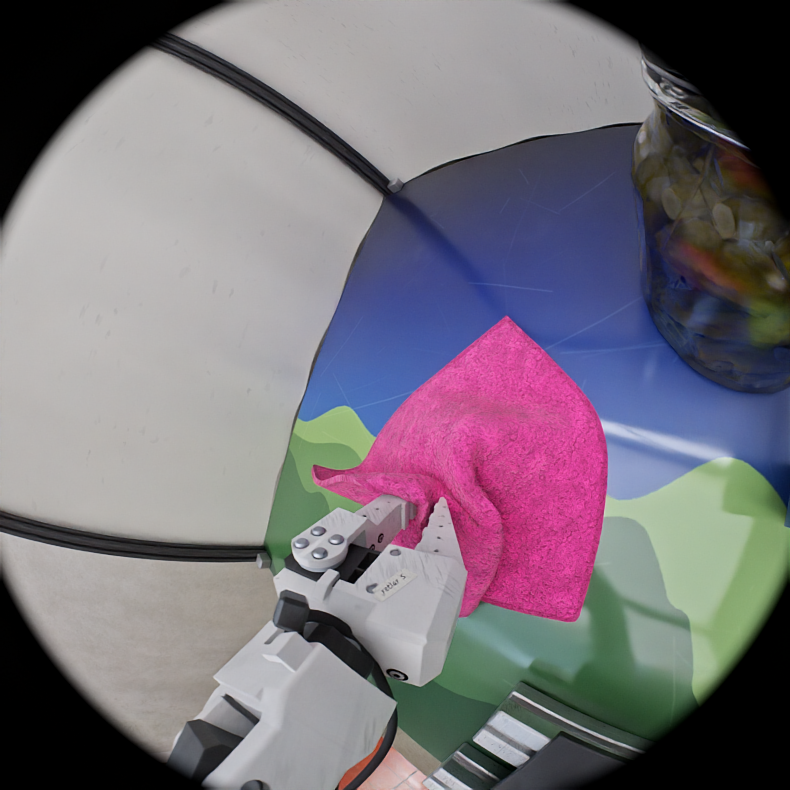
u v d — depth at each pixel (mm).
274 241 334
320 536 104
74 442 201
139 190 191
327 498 318
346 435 322
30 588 212
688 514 102
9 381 127
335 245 405
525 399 190
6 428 128
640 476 129
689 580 88
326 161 344
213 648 589
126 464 253
